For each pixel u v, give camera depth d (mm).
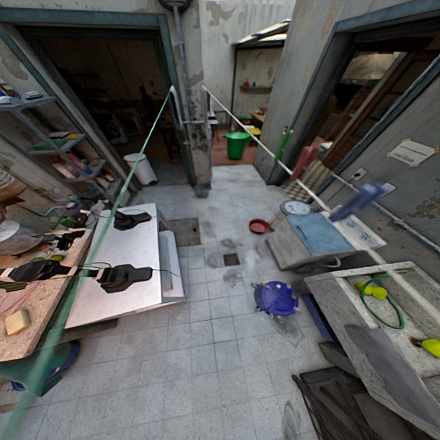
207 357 1223
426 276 930
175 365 1189
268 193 2810
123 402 1057
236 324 1380
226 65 4117
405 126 940
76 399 1066
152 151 4149
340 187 1441
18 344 713
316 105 1755
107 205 1039
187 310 1457
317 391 989
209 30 3541
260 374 1157
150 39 1264
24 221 1253
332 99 1903
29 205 1307
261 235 2110
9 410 1030
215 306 1483
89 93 4276
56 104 1459
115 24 1086
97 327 1157
